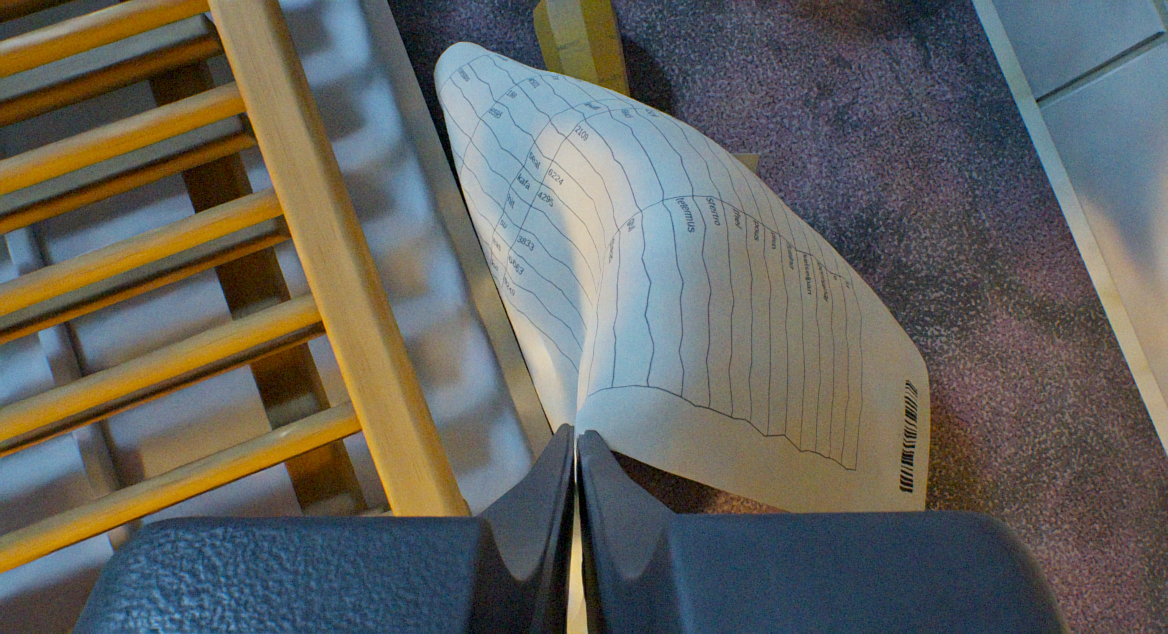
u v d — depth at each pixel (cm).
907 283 30.1
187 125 21.2
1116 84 26.9
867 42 30.9
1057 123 30.1
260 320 20.7
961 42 31.2
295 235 20.6
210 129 22.7
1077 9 27.3
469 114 25.4
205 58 24.1
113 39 21.5
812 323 20.6
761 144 30.1
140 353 27.1
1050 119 30.4
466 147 25.4
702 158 20.5
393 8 29.4
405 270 28.2
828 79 30.6
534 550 8.1
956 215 30.5
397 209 28.3
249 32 20.9
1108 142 28.1
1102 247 30.3
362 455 27.5
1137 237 28.4
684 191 19.0
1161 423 30.2
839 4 30.9
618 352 16.0
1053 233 30.8
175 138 22.6
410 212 28.4
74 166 21.0
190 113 21.0
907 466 23.5
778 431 18.2
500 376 27.0
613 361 15.9
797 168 30.2
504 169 24.0
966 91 31.0
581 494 12.9
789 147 30.2
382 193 28.4
